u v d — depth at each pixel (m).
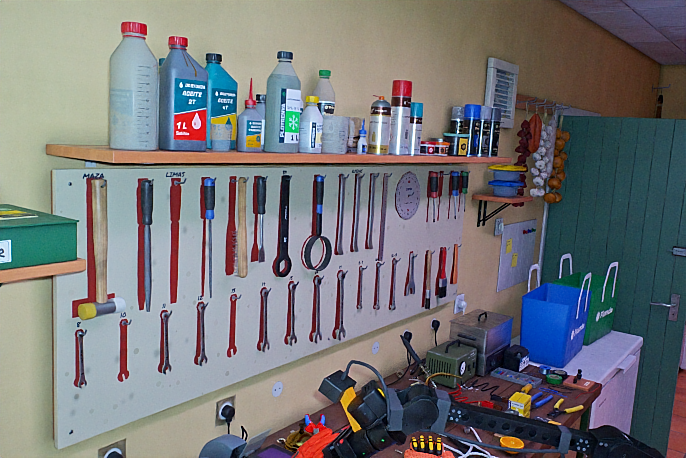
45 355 1.366
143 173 1.455
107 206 1.392
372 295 2.313
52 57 1.292
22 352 1.324
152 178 1.477
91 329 1.401
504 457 1.926
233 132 1.624
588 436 1.230
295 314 1.969
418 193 2.476
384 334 2.500
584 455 2.624
